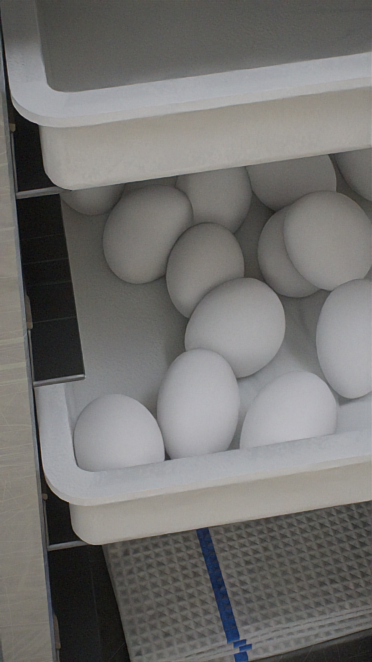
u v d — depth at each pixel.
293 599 1.158
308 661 1.138
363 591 1.161
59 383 0.808
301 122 0.744
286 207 0.965
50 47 0.814
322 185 0.998
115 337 0.959
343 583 1.166
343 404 0.918
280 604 1.155
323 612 1.149
